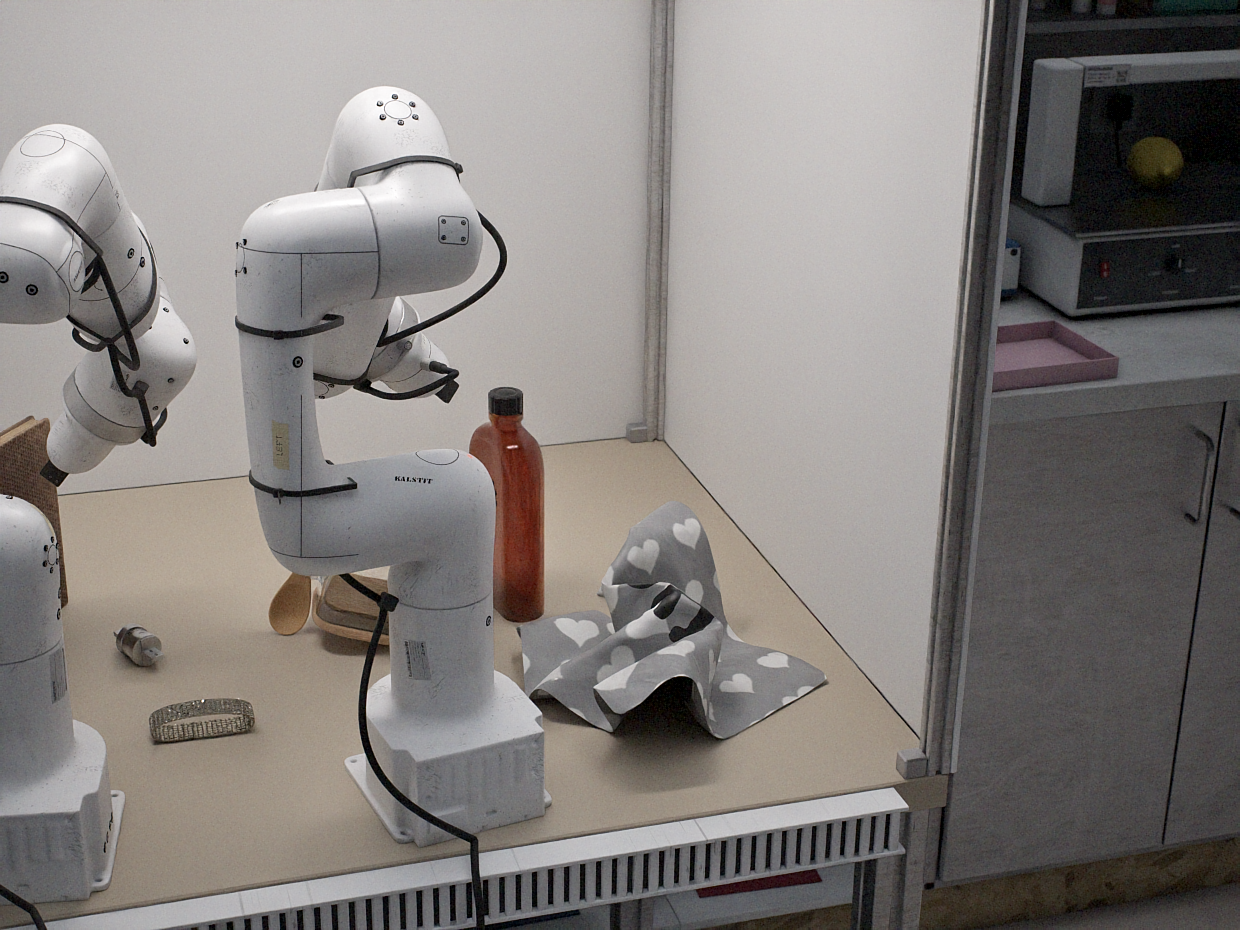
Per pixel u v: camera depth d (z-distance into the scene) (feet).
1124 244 8.826
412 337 5.421
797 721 5.456
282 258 4.388
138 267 4.952
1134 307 8.969
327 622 5.730
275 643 5.832
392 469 4.698
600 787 5.129
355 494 4.625
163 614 5.992
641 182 7.006
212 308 6.715
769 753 5.298
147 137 6.437
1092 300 8.889
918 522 5.248
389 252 4.478
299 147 6.597
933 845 9.048
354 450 7.065
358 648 5.810
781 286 6.035
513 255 6.966
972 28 4.672
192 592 6.132
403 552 4.704
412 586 4.798
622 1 6.737
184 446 6.870
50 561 4.516
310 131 6.588
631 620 5.573
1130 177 9.640
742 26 6.131
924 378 5.122
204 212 6.584
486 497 4.779
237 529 6.566
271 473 4.535
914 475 5.242
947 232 4.908
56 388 6.659
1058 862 9.230
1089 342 8.414
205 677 5.636
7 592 4.446
